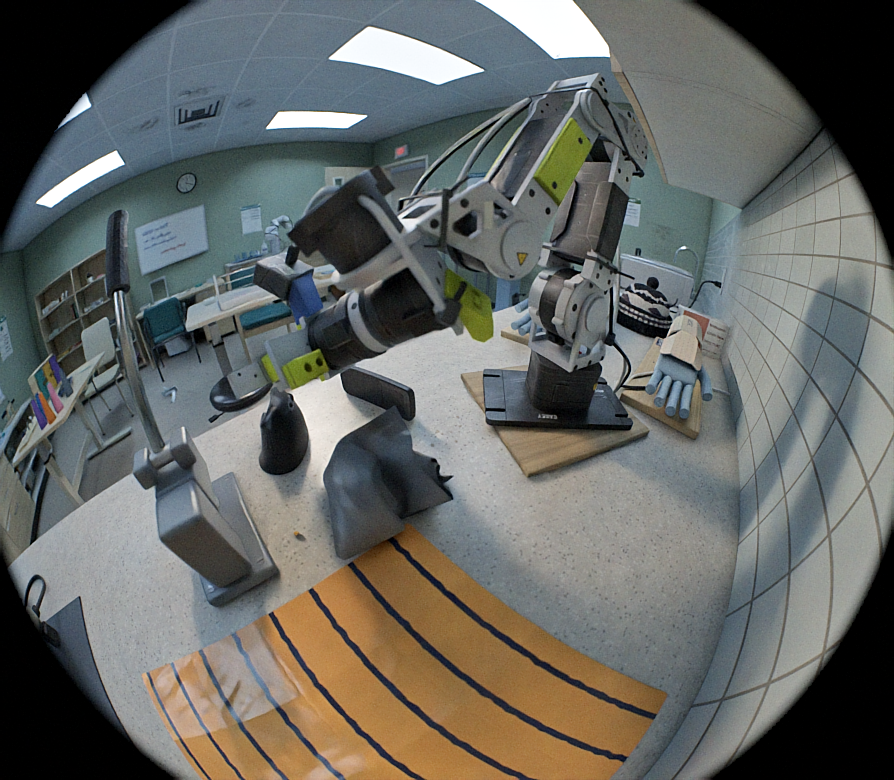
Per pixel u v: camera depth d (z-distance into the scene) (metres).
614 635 0.149
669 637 0.131
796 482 0.117
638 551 0.211
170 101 0.572
